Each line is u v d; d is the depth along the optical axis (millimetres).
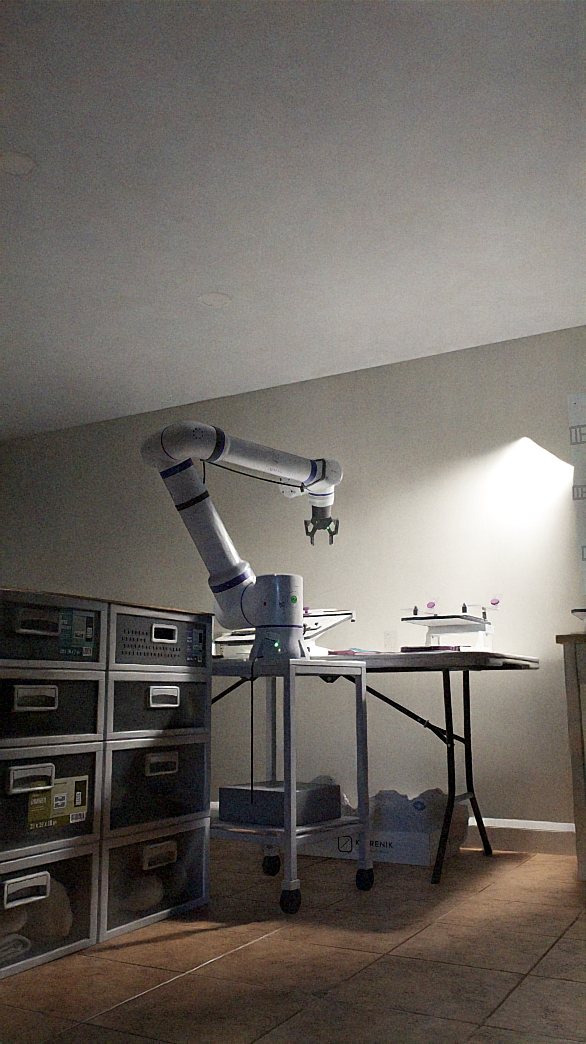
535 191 2655
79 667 2208
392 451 3947
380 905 2544
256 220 2806
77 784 2167
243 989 1825
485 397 3776
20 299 3350
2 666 1991
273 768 3033
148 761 2407
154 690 2462
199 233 2882
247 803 2684
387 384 4017
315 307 3439
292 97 2229
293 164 2511
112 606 2343
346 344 3805
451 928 2288
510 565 3601
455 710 3610
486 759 3516
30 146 2419
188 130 2356
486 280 3225
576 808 2902
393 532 3878
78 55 2077
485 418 3760
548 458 3600
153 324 3585
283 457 3015
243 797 2697
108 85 2180
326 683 3912
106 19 1967
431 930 2270
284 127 2347
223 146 2426
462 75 2155
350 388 4107
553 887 2761
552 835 3335
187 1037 1571
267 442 4282
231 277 3187
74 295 3320
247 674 2699
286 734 2542
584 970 1932
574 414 3551
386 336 3723
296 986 1842
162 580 4449
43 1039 1566
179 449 2793
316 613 3640
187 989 1828
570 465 3551
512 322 3592
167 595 4418
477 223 2834
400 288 3284
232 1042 1546
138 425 4701
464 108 2276
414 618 3126
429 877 2927
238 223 2823
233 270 3135
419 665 2905
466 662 2829
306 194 2662
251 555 4217
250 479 4293
